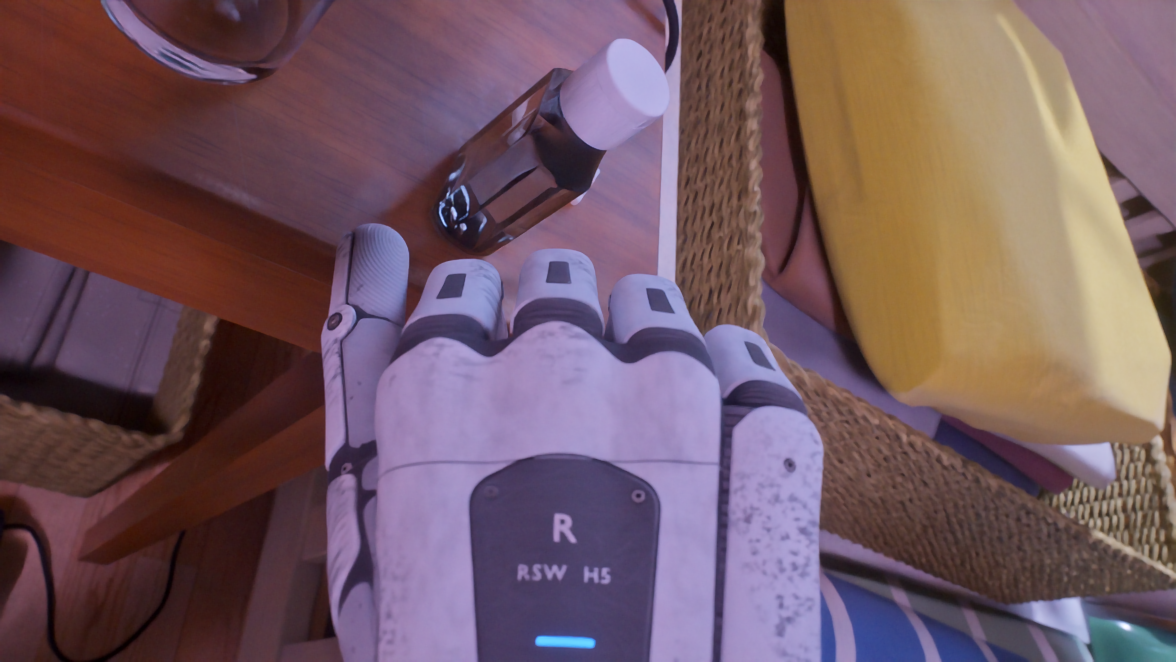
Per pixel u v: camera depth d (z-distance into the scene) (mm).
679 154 599
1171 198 1015
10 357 749
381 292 191
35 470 781
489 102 322
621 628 126
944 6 560
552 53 355
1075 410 553
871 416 522
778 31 785
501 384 149
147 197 241
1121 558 710
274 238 255
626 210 353
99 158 227
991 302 486
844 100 538
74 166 231
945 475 595
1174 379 1027
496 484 138
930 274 484
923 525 693
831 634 591
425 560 131
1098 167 673
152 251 315
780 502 141
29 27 223
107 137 227
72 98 224
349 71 285
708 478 141
